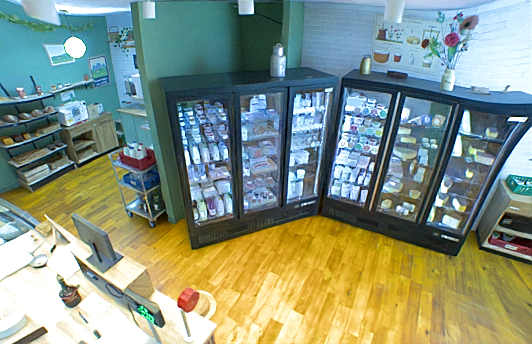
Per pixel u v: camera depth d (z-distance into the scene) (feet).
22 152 15.233
